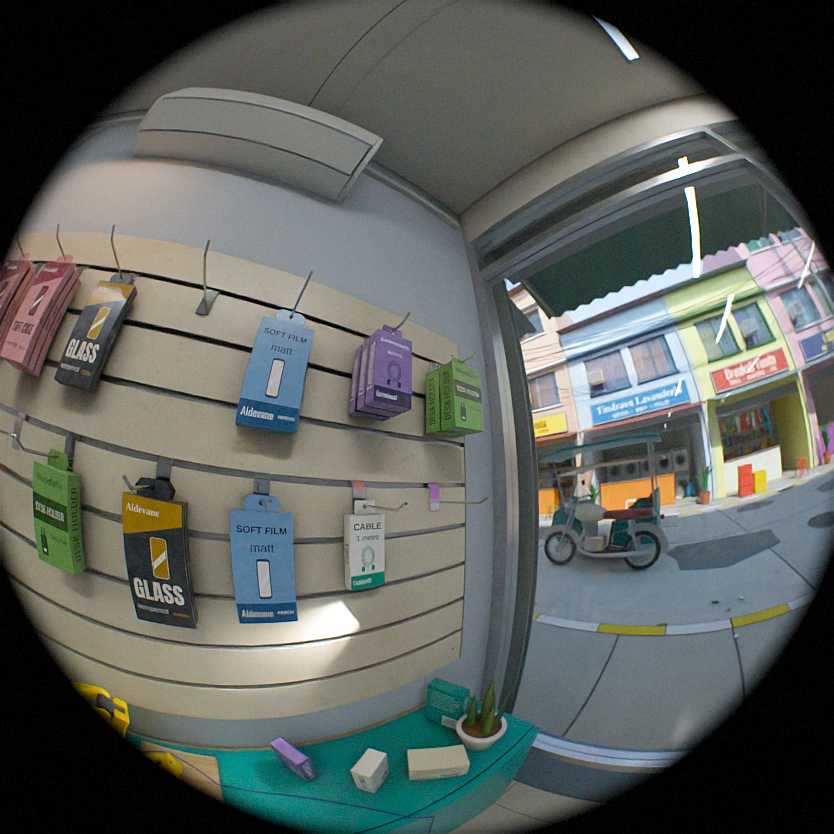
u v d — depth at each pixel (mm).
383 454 463
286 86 263
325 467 388
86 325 123
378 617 363
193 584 202
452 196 963
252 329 350
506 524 619
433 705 289
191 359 277
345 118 506
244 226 368
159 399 235
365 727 237
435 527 499
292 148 347
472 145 659
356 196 616
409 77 323
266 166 377
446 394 492
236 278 338
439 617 441
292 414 336
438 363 627
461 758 124
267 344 330
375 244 612
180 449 247
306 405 391
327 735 187
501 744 161
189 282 278
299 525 336
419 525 474
